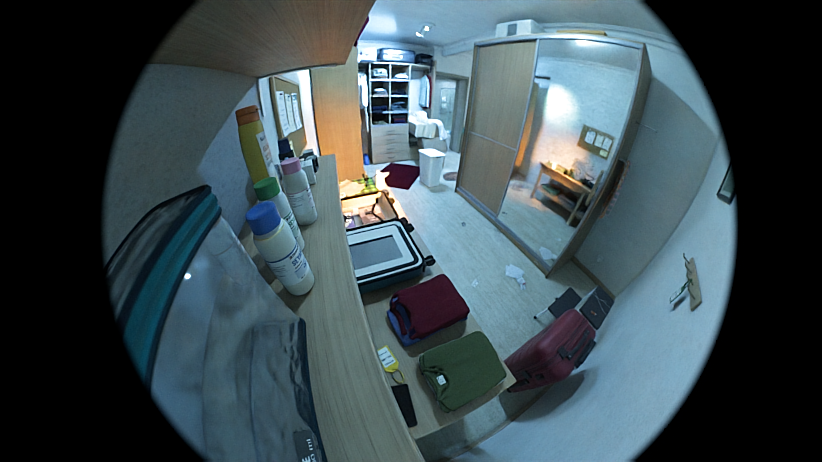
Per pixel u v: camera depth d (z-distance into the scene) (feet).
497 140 6.742
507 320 4.609
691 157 1.492
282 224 0.481
